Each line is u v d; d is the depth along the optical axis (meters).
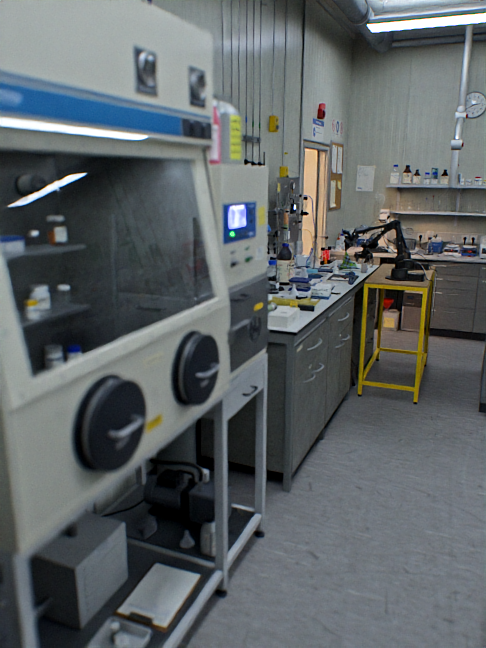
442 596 2.397
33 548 1.253
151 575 2.309
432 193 6.614
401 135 6.597
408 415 4.219
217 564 2.351
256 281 2.326
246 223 2.198
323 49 5.532
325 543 2.739
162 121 1.626
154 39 1.550
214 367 1.844
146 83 1.520
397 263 4.397
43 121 1.201
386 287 4.288
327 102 5.855
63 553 2.042
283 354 3.016
